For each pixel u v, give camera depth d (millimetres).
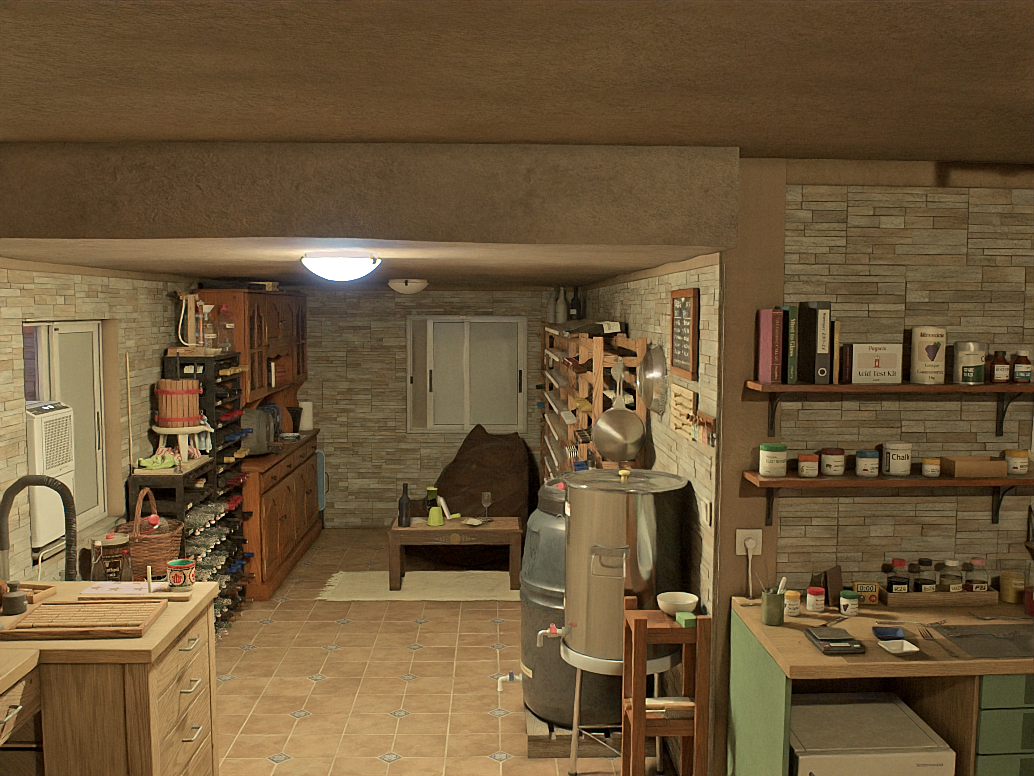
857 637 2817
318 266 3505
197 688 3242
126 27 1683
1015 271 3200
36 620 2922
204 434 5409
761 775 2855
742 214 3147
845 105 2314
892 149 2936
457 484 7800
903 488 3246
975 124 2522
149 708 2777
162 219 2885
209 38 1758
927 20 1622
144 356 5260
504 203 2918
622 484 3624
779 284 3170
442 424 8356
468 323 8261
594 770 3949
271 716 4453
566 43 1794
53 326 4339
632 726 3285
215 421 5572
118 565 4351
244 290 6053
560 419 6754
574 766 3899
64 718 2784
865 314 3192
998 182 3175
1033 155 3005
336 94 2229
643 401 4316
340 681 4886
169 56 1882
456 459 7961
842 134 2697
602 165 2920
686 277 3762
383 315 8194
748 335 3180
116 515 4944
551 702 4083
